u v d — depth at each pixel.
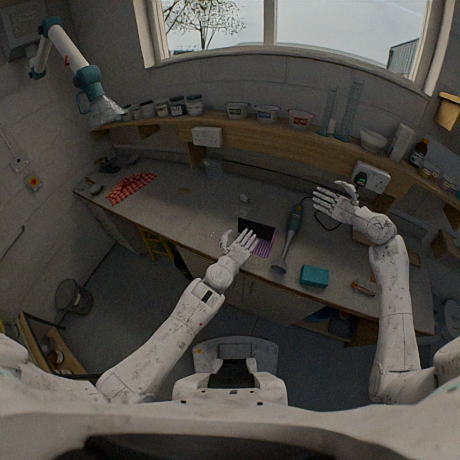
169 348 0.294
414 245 0.683
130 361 0.249
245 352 0.965
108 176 1.226
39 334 0.992
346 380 0.948
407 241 0.704
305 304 0.726
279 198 0.926
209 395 0.171
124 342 1.229
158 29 0.547
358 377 0.938
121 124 0.898
